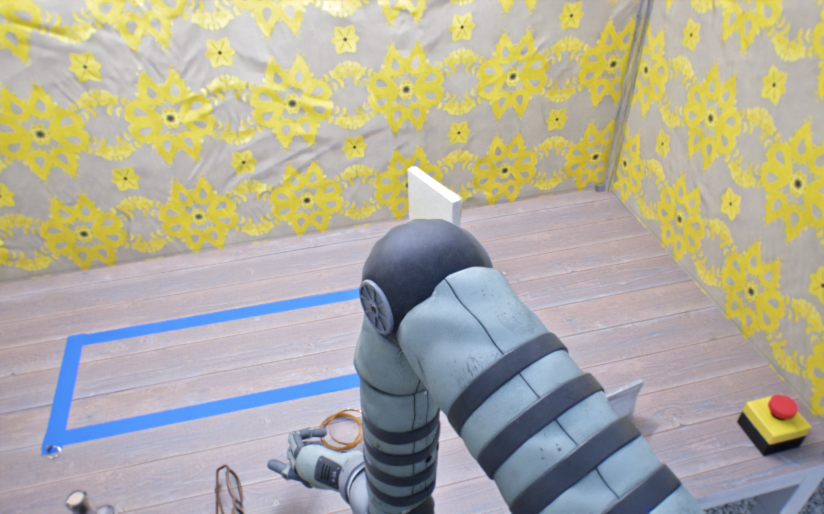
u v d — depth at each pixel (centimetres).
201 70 117.4
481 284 44.3
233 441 103.3
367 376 55.7
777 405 97.8
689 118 124.5
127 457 101.2
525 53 131.8
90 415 107.7
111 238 134.3
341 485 78.7
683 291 129.7
